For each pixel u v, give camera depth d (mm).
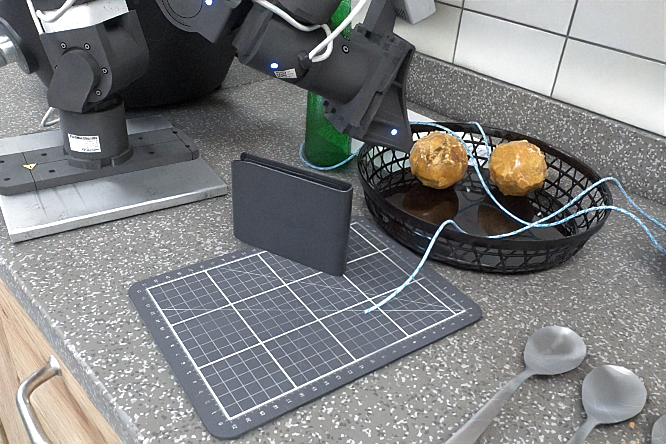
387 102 581
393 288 506
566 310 502
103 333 442
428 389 418
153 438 369
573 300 514
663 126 652
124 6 564
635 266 565
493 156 646
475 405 409
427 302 493
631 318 500
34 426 469
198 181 618
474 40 787
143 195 587
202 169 641
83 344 432
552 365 444
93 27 522
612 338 477
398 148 616
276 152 715
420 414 399
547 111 734
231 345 436
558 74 718
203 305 471
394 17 533
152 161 632
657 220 641
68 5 466
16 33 713
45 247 526
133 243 540
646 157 666
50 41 540
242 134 751
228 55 809
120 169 617
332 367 425
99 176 609
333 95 544
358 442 377
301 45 501
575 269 554
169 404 392
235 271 510
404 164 710
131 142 661
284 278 507
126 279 496
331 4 477
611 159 696
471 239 500
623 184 695
